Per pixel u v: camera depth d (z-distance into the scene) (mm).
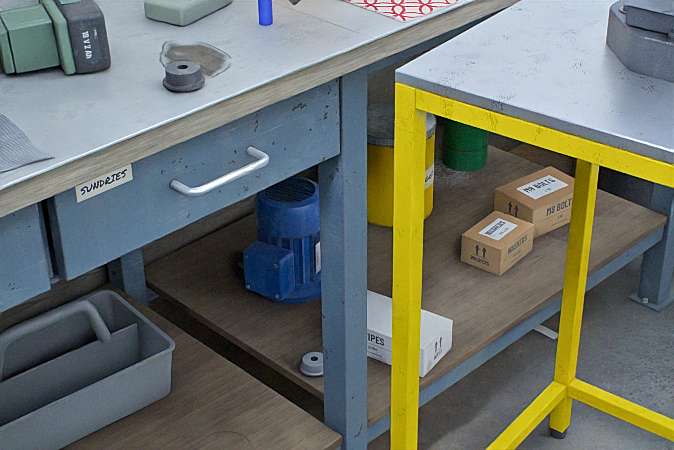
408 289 1511
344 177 1609
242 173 1403
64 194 1275
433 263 2276
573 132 1250
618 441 2166
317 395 1956
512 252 2244
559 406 2130
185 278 2243
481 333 2077
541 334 2454
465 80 1341
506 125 1304
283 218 2083
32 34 1376
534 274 2237
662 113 1259
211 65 1424
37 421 1768
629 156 1221
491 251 2219
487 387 2307
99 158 1251
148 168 1348
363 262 1711
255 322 2116
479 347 2055
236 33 1514
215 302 2172
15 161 1212
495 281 2219
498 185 2539
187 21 1533
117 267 2193
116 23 1551
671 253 2483
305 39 1493
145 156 1296
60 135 1267
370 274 2245
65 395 1924
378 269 2260
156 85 1377
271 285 2115
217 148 1415
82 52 1386
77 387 1934
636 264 2680
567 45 1426
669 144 1196
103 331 1911
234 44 1482
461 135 2550
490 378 2331
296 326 2103
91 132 1272
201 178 1414
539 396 2070
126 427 1874
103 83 1384
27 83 1387
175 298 2186
